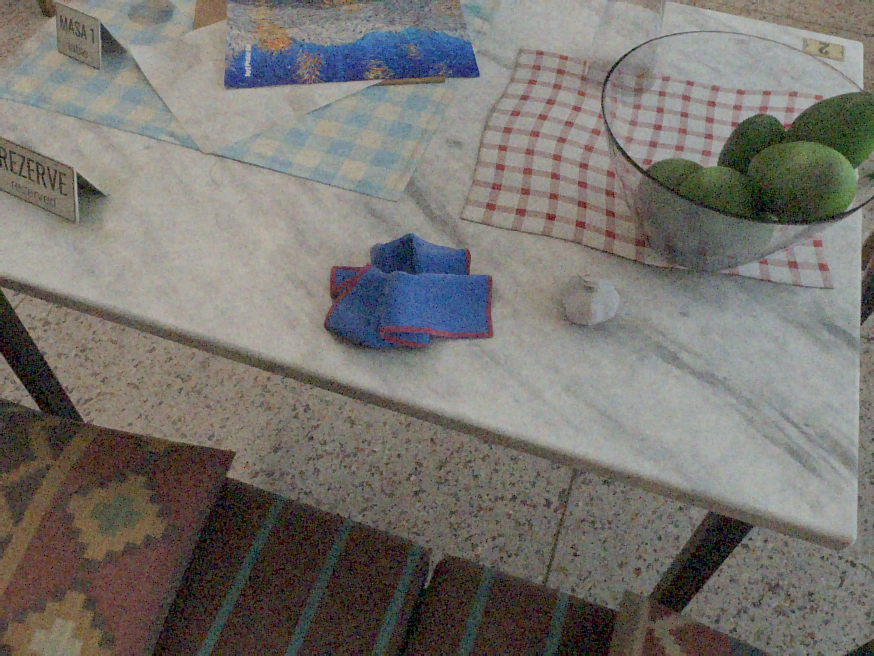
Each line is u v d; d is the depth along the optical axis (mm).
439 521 1377
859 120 627
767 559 1352
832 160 602
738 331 703
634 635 761
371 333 662
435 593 849
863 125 627
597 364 677
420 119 866
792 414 652
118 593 753
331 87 889
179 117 855
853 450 633
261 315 698
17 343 969
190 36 940
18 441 844
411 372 666
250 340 682
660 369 675
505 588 852
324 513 903
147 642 760
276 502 905
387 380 661
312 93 882
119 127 844
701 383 668
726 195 652
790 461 626
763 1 2427
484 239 761
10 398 1501
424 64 918
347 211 779
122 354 1569
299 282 722
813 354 690
